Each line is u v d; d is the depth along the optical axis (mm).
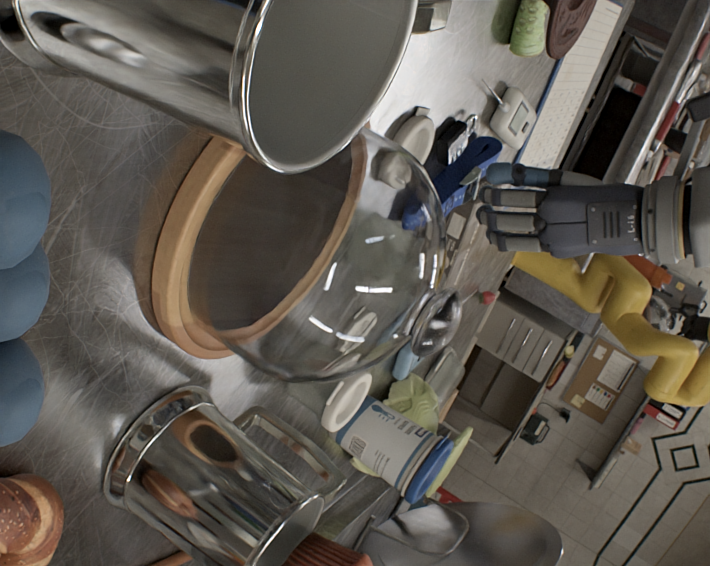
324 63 263
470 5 570
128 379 434
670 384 1646
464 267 878
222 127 207
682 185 500
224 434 477
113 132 320
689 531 5552
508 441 5483
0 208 64
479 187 814
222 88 192
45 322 344
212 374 525
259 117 256
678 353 1604
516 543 1085
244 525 434
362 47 256
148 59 202
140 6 194
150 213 373
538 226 537
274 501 445
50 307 342
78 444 421
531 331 5254
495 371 6187
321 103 258
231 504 441
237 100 189
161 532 465
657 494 5642
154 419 465
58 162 301
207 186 377
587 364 5770
